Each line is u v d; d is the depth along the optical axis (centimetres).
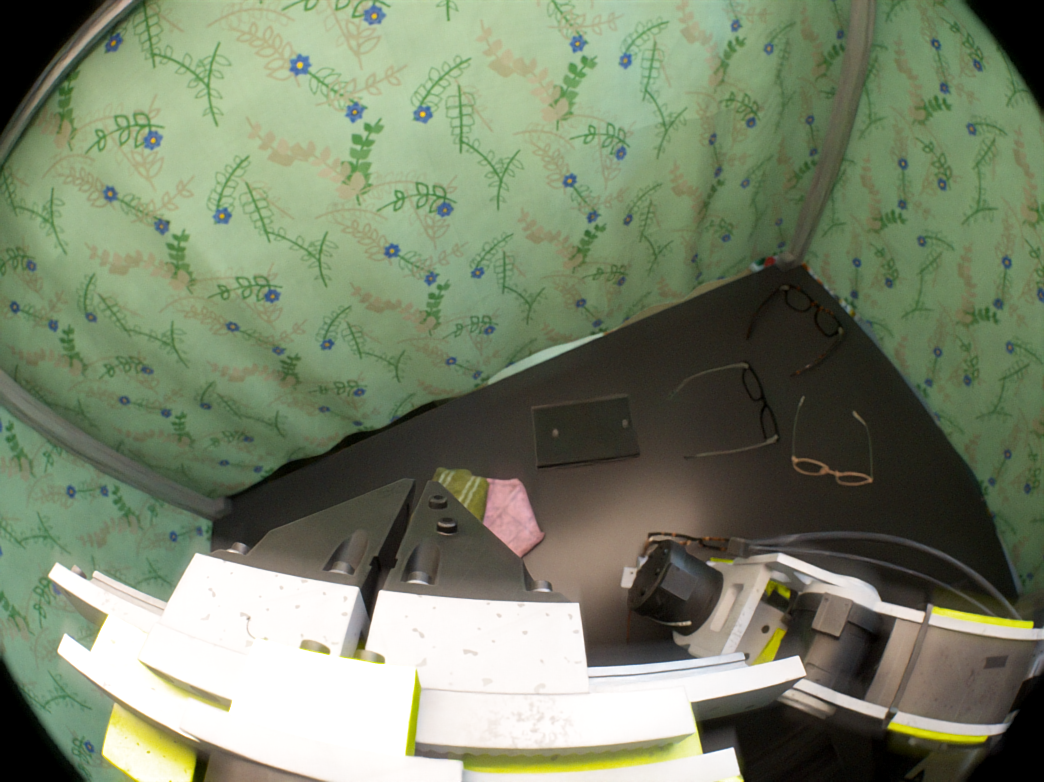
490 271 53.8
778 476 54.6
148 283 33.2
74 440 37.0
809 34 35.5
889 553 44.7
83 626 27.9
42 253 22.0
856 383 59.0
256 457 64.5
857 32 32.3
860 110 43.3
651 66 36.7
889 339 58.8
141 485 50.0
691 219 57.6
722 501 54.6
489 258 52.0
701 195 54.4
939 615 13.2
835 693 14.8
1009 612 11.9
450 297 53.7
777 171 56.5
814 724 33.6
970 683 9.0
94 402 38.5
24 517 25.4
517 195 45.6
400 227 42.3
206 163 27.9
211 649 5.6
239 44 20.9
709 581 26.0
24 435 28.8
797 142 52.3
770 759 32.6
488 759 5.7
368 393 62.4
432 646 6.9
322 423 64.9
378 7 24.3
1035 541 29.1
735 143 49.2
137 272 31.5
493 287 56.4
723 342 67.6
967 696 8.6
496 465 63.3
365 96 30.2
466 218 45.9
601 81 36.0
